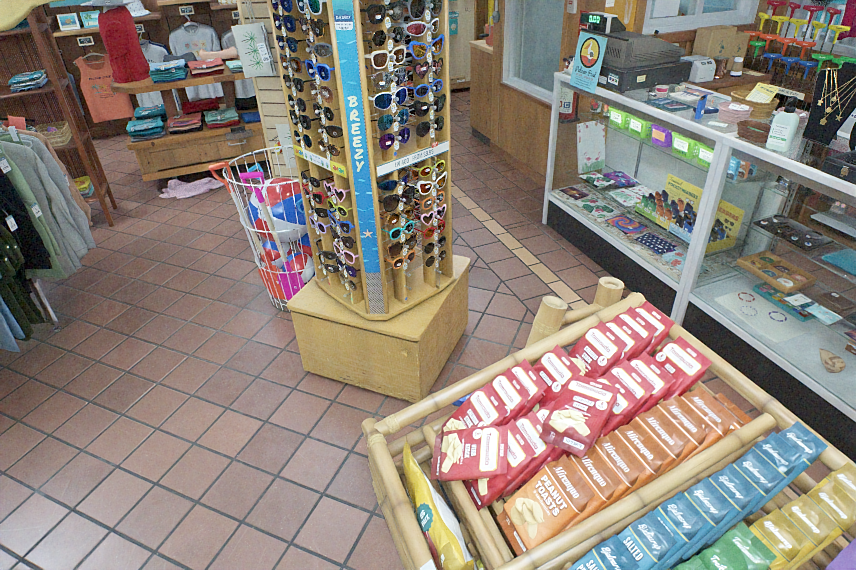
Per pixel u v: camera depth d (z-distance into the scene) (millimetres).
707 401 882
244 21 2897
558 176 3816
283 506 1899
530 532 818
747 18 3418
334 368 2343
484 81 4554
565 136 3621
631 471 814
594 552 741
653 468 810
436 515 828
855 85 1876
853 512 686
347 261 2024
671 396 933
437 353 2312
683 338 982
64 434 2204
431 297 2233
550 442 869
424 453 1074
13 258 2215
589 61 2758
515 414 950
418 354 2092
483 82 4575
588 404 889
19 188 2308
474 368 2451
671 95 2563
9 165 2250
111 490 1973
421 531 830
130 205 4055
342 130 1729
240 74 4002
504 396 972
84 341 2712
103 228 3759
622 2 2997
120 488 1980
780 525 696
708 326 2434
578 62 2837
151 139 4025
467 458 903
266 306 2906
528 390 964
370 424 992
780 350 2138
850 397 1916
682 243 2829
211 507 1906
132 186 4361
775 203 2423
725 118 2230
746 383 877
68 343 2703
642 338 984
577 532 764
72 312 2926
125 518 1876
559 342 1042
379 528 1817
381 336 2113
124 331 2769
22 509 1914
